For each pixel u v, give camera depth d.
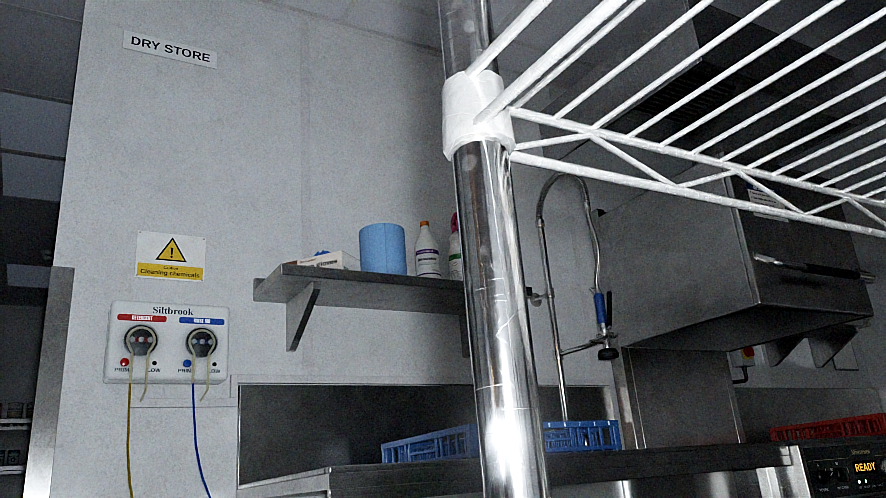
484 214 0.297
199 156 2.242
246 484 1.867
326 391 2.172
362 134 2.605
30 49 2.727
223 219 2.211
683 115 3.204
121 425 1.867
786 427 2.924
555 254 2.905
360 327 2.329
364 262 2.222
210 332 1.973
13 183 3.774
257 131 2.382
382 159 2.613
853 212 3.982
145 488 1.845
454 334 2.512
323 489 1.380
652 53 2.551
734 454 1.974
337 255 2.078
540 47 2.983
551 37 2.925
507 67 3.107
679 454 1.865
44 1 2.485
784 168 0.453
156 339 1.893
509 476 0.260
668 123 3.296
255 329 2.143
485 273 0.288
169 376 1.882
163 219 2.113
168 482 1.878
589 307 2.902
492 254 0.290
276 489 1.638
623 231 2.827
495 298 0.284
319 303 2.249
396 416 2.264
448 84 0.323
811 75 2.726
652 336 2.633
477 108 0.310
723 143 3.467
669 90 2.987
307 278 1.991
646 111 3.155
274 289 2.066
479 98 0.313
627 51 2.668
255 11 2.546
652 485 1.960
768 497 2.067
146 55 2.267
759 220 2.408
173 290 2.057
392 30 2.796
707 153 3.547
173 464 1.899
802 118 0.387
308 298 2.034
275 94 2.469
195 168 2.222
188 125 2.259
